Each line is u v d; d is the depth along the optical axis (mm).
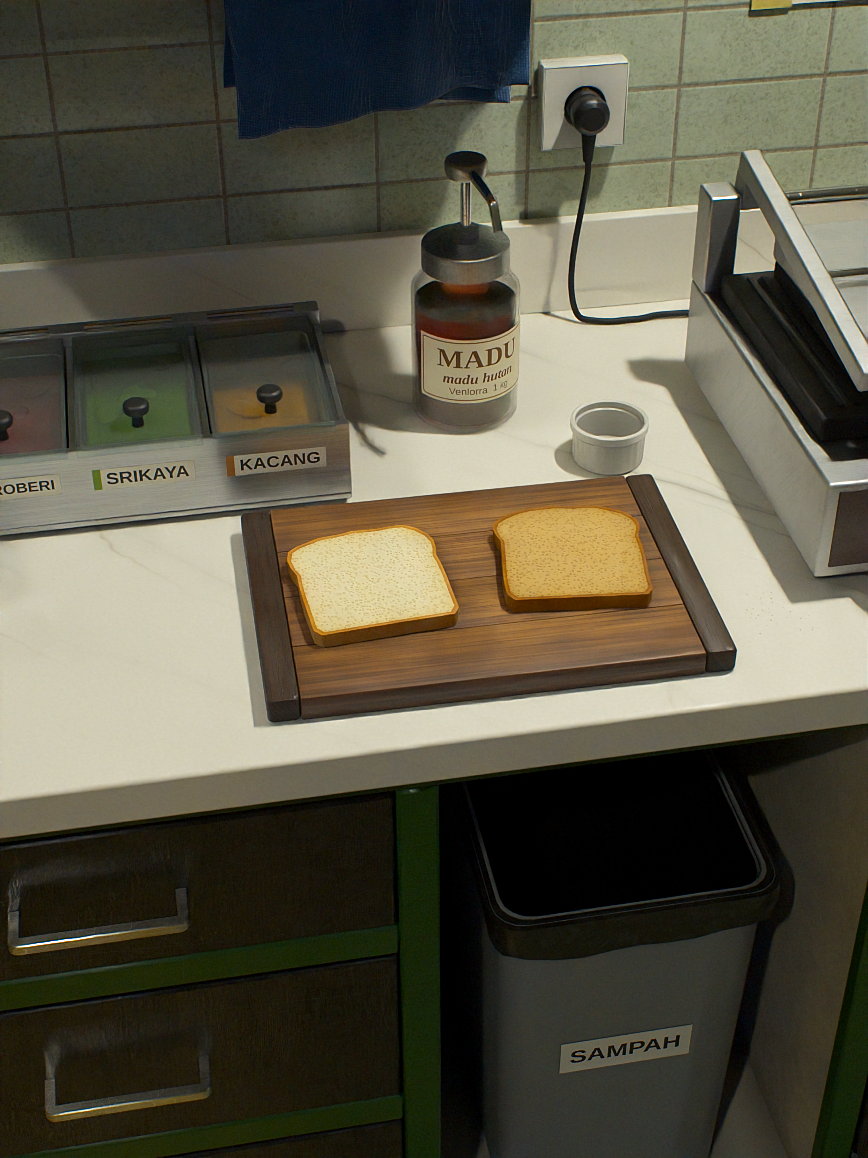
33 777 1248
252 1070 1502
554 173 1732
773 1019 1872
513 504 1484
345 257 1726
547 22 1640
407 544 1416
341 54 1546
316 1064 1514
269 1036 1480
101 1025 1433
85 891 1340
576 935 1550
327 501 1528
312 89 1559
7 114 1596
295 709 1287
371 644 1332
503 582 1381
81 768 1255
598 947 1569
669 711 1303
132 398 1458
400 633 1341
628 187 1757
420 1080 1554
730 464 1573
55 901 1340
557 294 1795
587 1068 1692
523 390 1679
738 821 1647
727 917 1577
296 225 1714
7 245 1671
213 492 1491
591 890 2074
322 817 1340
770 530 1489
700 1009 1669
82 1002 1416
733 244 1586
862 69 1728
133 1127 1518
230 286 1721
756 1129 1908
